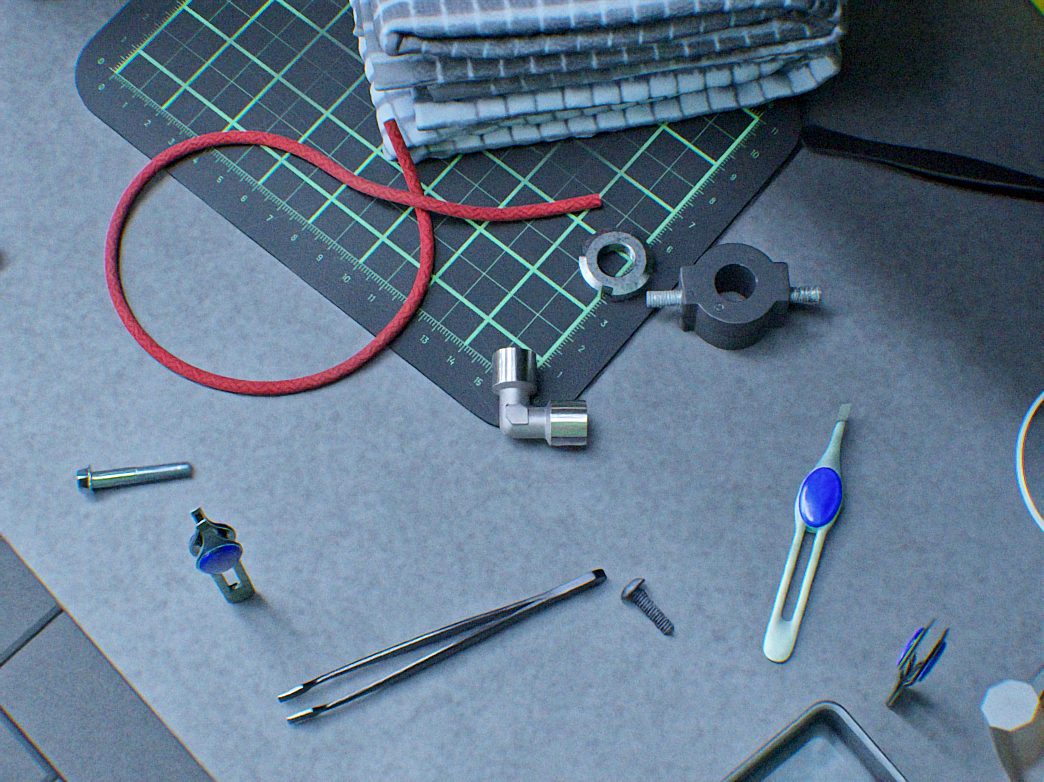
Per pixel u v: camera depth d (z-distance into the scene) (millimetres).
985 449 755
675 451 758
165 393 770
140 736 1634
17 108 813
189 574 745
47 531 752
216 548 675
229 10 823
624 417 763
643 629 735
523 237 785
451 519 751
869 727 721
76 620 741
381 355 773
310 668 732
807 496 739
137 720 1639
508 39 742
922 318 774
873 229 787
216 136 798
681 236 784
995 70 810
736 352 771
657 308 777
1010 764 357
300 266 783
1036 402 759
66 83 817
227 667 733
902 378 766
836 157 798
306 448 761
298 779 719
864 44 815
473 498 753
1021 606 734
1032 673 726
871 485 752
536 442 760
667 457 757
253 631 738
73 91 815
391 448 760
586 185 792
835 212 790
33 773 1626
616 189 792
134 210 796
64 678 1652
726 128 800
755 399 764
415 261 783
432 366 768
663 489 753
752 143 797
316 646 735
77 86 813
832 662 729
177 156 797
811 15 751
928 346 770
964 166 784
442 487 755
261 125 805
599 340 770
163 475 753
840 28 755
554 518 750
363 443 761
